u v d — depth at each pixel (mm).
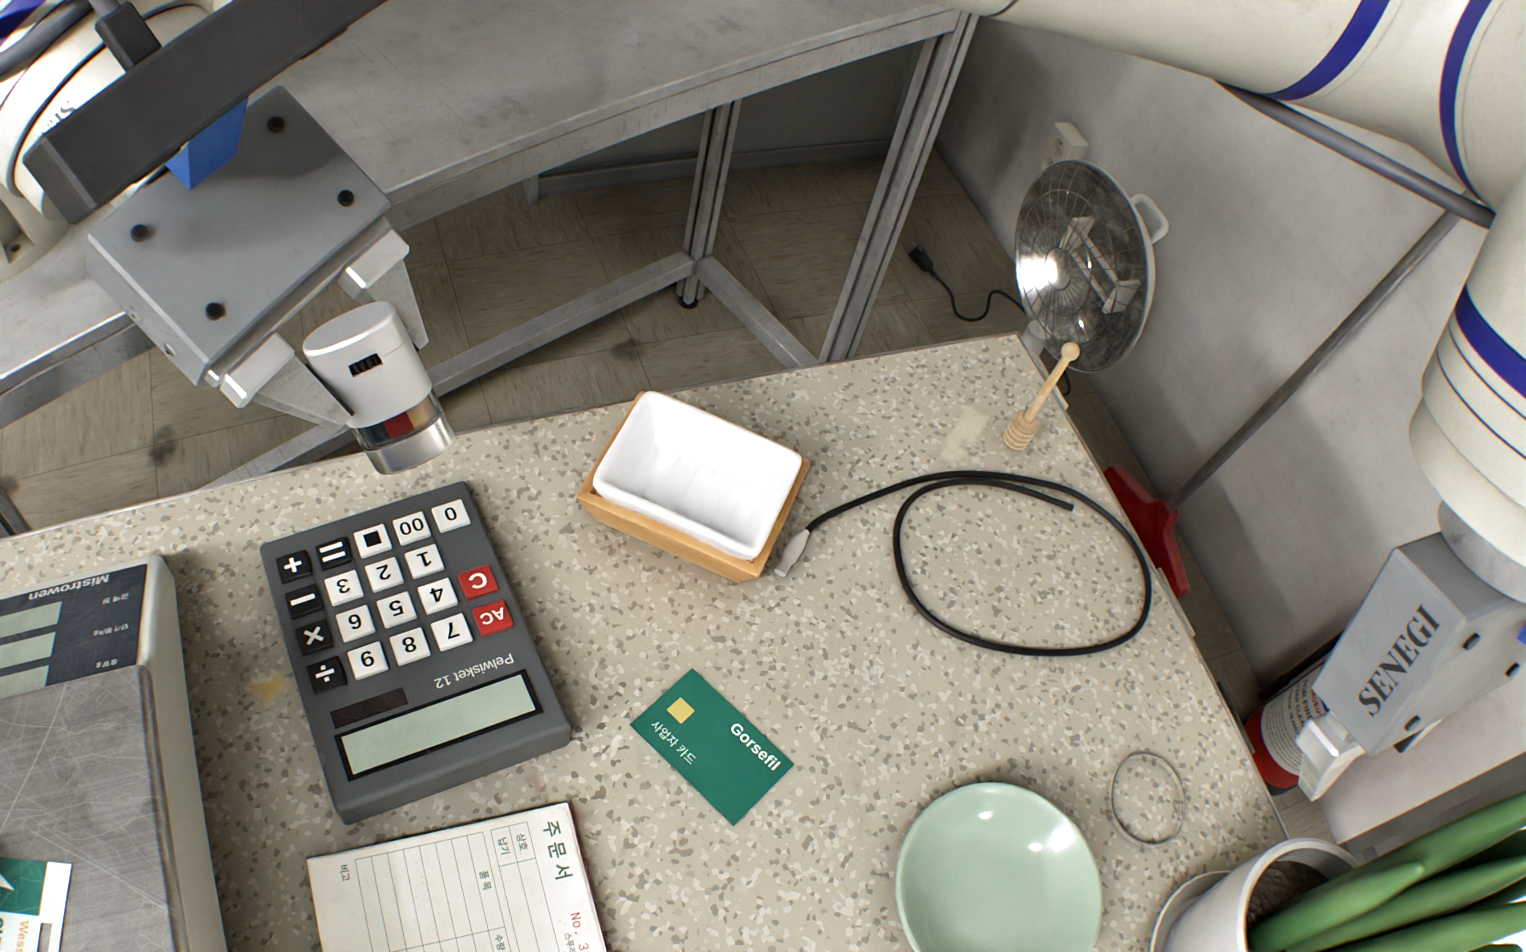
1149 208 1563
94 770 461
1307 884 532
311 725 583
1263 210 1492
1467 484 239
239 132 323
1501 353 219
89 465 1731
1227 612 1811
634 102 938
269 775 591
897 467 742
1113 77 1731
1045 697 666
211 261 335
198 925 481
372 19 964
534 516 692
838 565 697
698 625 666
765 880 592
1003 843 605
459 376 1733
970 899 587
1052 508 740
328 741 577
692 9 1018
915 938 554
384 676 602
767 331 1838
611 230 2117
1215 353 1692
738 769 621
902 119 1308
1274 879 532
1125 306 1641
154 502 668
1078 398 2034
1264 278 1533
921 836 588
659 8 1013
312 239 354
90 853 442
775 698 647
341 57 929
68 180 244
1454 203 270
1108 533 735
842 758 632
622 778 613
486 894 563
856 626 677
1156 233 1549
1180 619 706
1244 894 503
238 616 636
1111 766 646
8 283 760
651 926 573
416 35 954
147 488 1720
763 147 2188
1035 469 755
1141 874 613
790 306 2062
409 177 849
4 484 1695
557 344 1954
